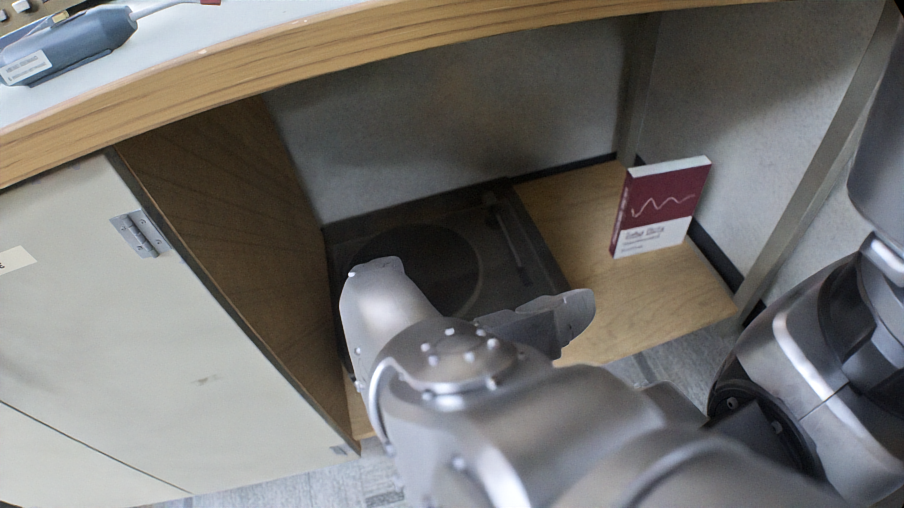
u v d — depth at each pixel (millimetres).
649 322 901
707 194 1023
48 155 246
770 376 187
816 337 175
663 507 54
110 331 410
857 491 150
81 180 287
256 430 646
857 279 159
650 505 55
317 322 822
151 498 781
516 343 153
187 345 458
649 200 889
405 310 191
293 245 800
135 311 400
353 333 200
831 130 552
